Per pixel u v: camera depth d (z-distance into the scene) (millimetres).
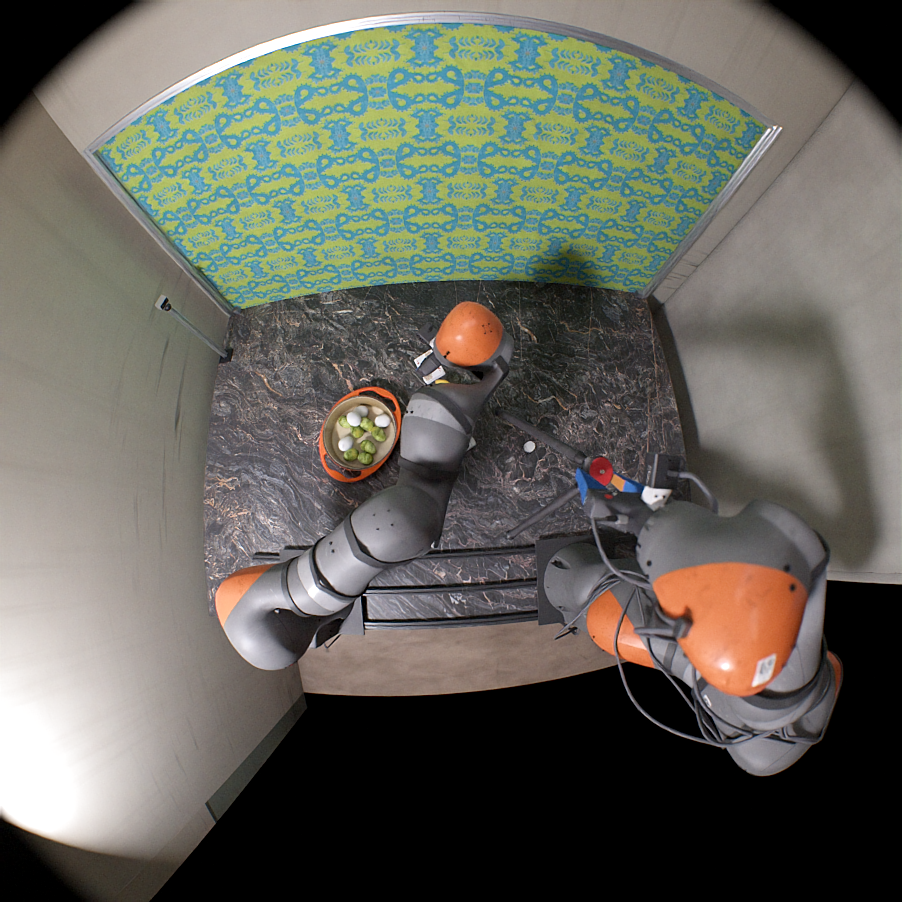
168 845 280
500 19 208
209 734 755
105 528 577
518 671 1655
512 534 697
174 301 843
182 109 263
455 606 985
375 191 718
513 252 1013
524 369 1111
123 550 636
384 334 1124
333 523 1018
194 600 923
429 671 1649
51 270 291
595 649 1676
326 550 528
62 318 380
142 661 596
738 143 358
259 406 1075
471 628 1694
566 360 1121
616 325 1154
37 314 292
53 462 408
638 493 388
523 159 621
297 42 209
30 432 331
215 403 1076
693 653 182
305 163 572
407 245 962
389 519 481
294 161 555
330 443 1033
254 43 189
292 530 1011
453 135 549
